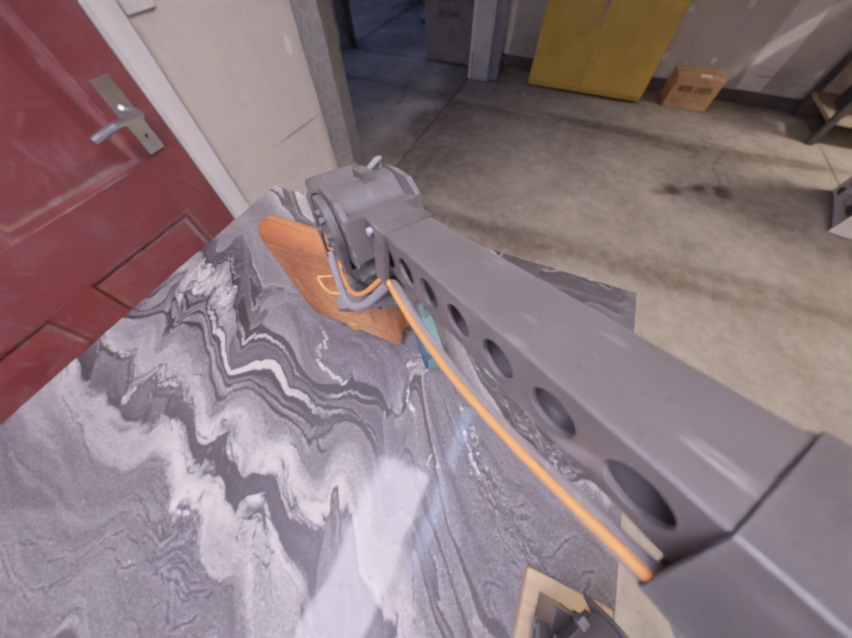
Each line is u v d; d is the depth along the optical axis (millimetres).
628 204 2032
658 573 68
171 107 707
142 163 705
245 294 725
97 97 602
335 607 429
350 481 513
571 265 1741
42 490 506
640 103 2811
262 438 550
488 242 1841
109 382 607
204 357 636
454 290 119
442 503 496
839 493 52
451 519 484
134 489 507
